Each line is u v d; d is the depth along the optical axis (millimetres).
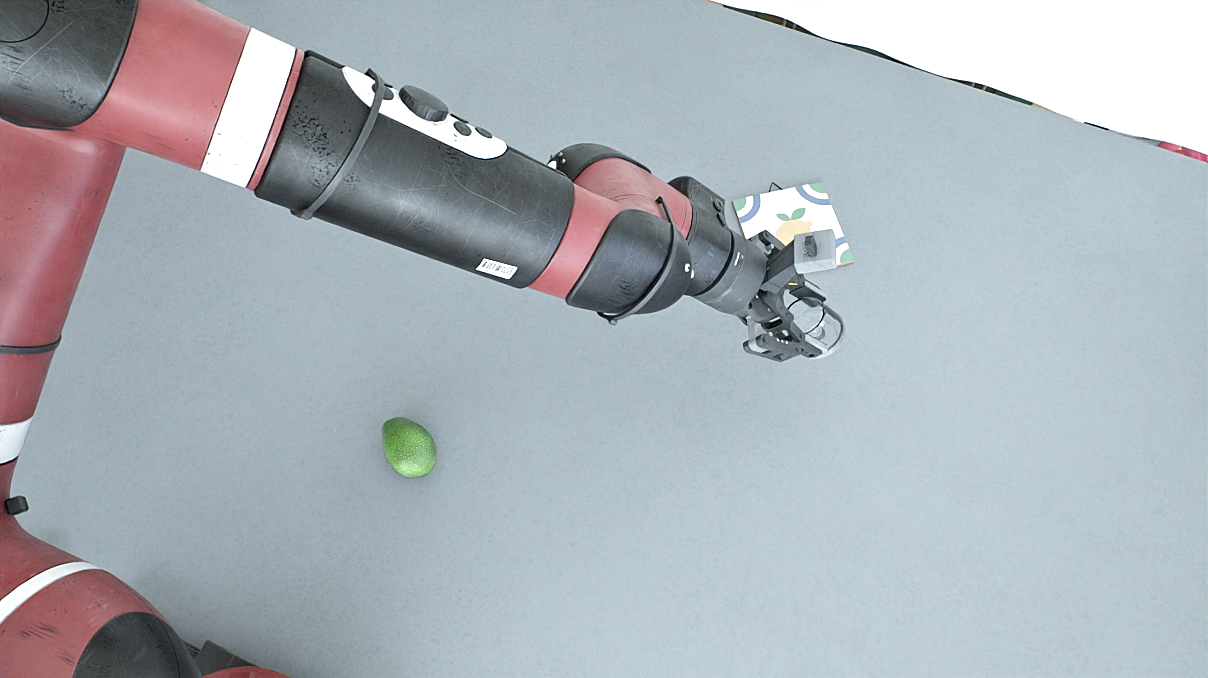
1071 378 1027
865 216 1126
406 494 970
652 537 948
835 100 1208
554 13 1279
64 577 553
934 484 973
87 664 516
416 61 1241
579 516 958
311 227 1121
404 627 909
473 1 1290
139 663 531
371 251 1105
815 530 951
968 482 973
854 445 993
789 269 767
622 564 936
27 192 554
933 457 986
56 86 409
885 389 1022
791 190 1134
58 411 1014
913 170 1156
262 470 982
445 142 498
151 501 967
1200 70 1058
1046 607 915
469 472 980
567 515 959
